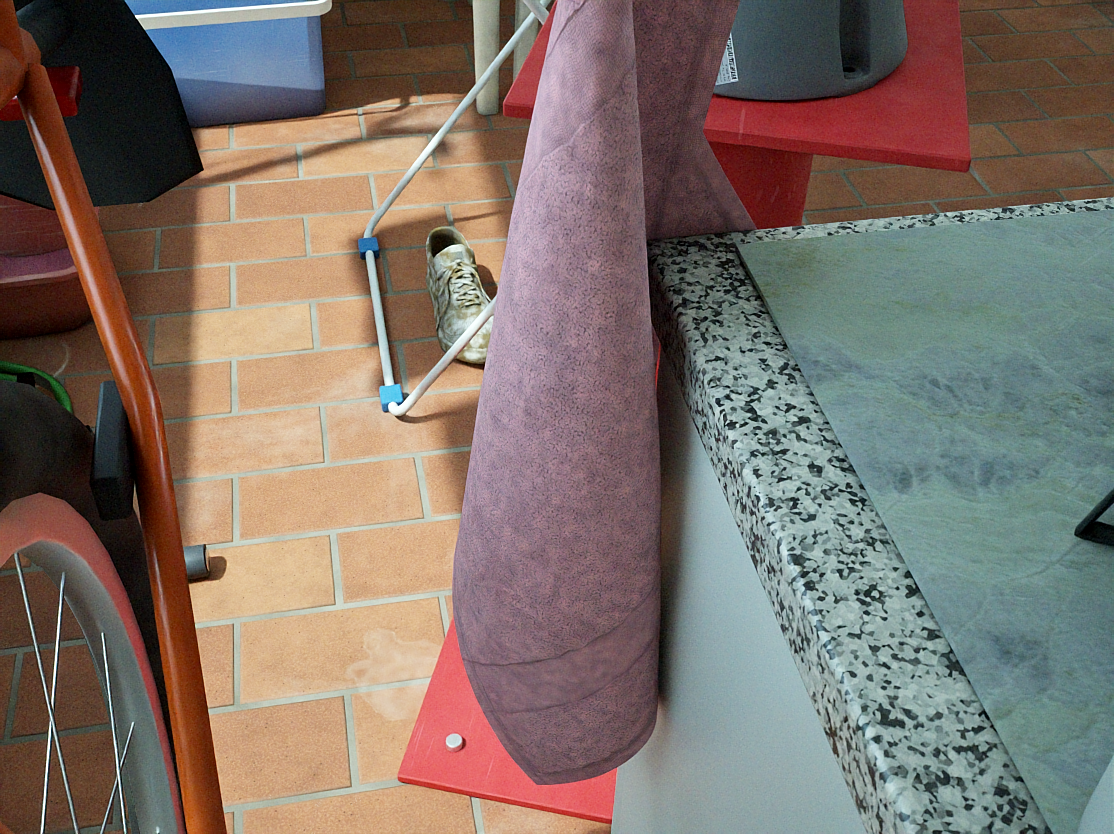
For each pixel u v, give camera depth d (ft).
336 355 6.228
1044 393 1.478
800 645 1.272
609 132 1.366
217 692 4.696
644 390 1.579
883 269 1.665
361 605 5.036
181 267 6.782
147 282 6.658
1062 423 1.438
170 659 1.764
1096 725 1.127
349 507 5.438
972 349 1.539
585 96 1.346
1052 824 1.053
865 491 1.363
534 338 1.532
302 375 6.105
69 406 5.824
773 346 1.552
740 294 1.634
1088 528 1.301
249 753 4.501
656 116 1.561
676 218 1.712
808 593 1.253
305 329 6.381
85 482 1.862
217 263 6.811
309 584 5.104
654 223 1.712
